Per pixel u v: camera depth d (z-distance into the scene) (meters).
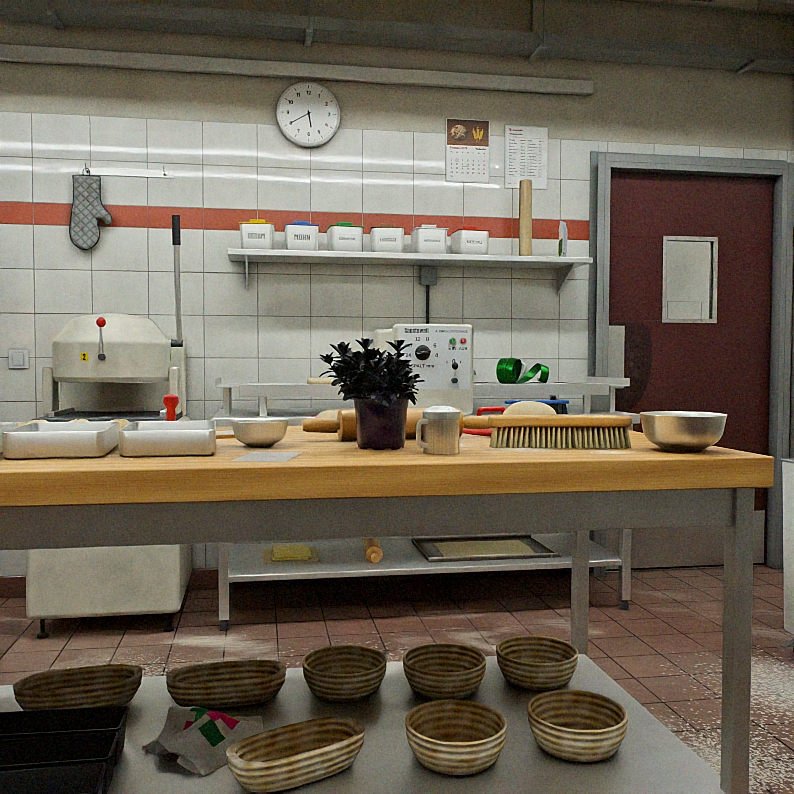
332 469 1.421
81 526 1.394
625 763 1.746
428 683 2.038
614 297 4.128
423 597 3.741
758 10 3.999
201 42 3.769
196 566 3.855
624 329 4.143
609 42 3.888
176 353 3.677
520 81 3.978
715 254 4.208
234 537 1.438
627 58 4.007
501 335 4.058
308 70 3.808
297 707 2.026
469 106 3.990
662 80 4.150
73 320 3.283
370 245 3.932
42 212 3.681
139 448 1.528
